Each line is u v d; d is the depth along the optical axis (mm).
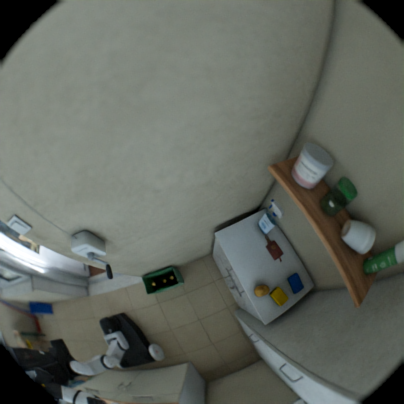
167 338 1032
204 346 1001
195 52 159
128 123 219
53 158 166
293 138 494
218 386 594
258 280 685
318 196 412
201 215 668
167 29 105
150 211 468
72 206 276
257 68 217
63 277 865
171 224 608
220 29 127
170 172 376
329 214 364
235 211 827
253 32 138
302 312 506
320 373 97
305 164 374
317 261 598
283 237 816
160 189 409
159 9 66
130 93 176
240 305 1085
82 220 332
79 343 706
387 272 200
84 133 181
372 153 228
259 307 603
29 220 192
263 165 560
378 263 201
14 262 299
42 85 60
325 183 447
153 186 386
